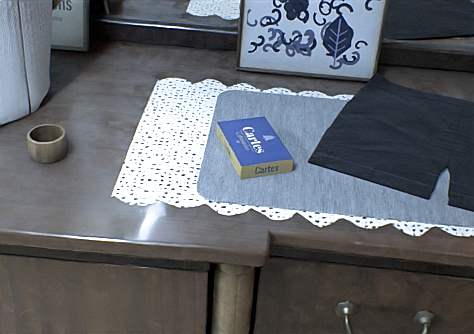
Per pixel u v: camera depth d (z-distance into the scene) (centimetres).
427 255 65.1
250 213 67.6
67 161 73.5
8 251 68.1
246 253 62.9
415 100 89.6
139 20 100.0
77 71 92.0
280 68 94.9
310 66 94.4
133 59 96.2
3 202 66.8
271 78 93.7
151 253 63.6
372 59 93.2
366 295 72.6
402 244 65.1
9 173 71.0
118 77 91.2
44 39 80.9
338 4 90.2
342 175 73.7
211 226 65.5
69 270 69.1
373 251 65.5
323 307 74.4
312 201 69.4
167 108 84.7
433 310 72.9
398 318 74.2
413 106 87.8
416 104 88.4
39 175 71.0
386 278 70.8
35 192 68.5
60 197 68.0
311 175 73.4
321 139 79.5
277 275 72.2
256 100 87.2
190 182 71.3
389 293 72.1
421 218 68.0
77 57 95.7
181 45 100.5
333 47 92.9
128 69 93.4
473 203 70.3
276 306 75.1
